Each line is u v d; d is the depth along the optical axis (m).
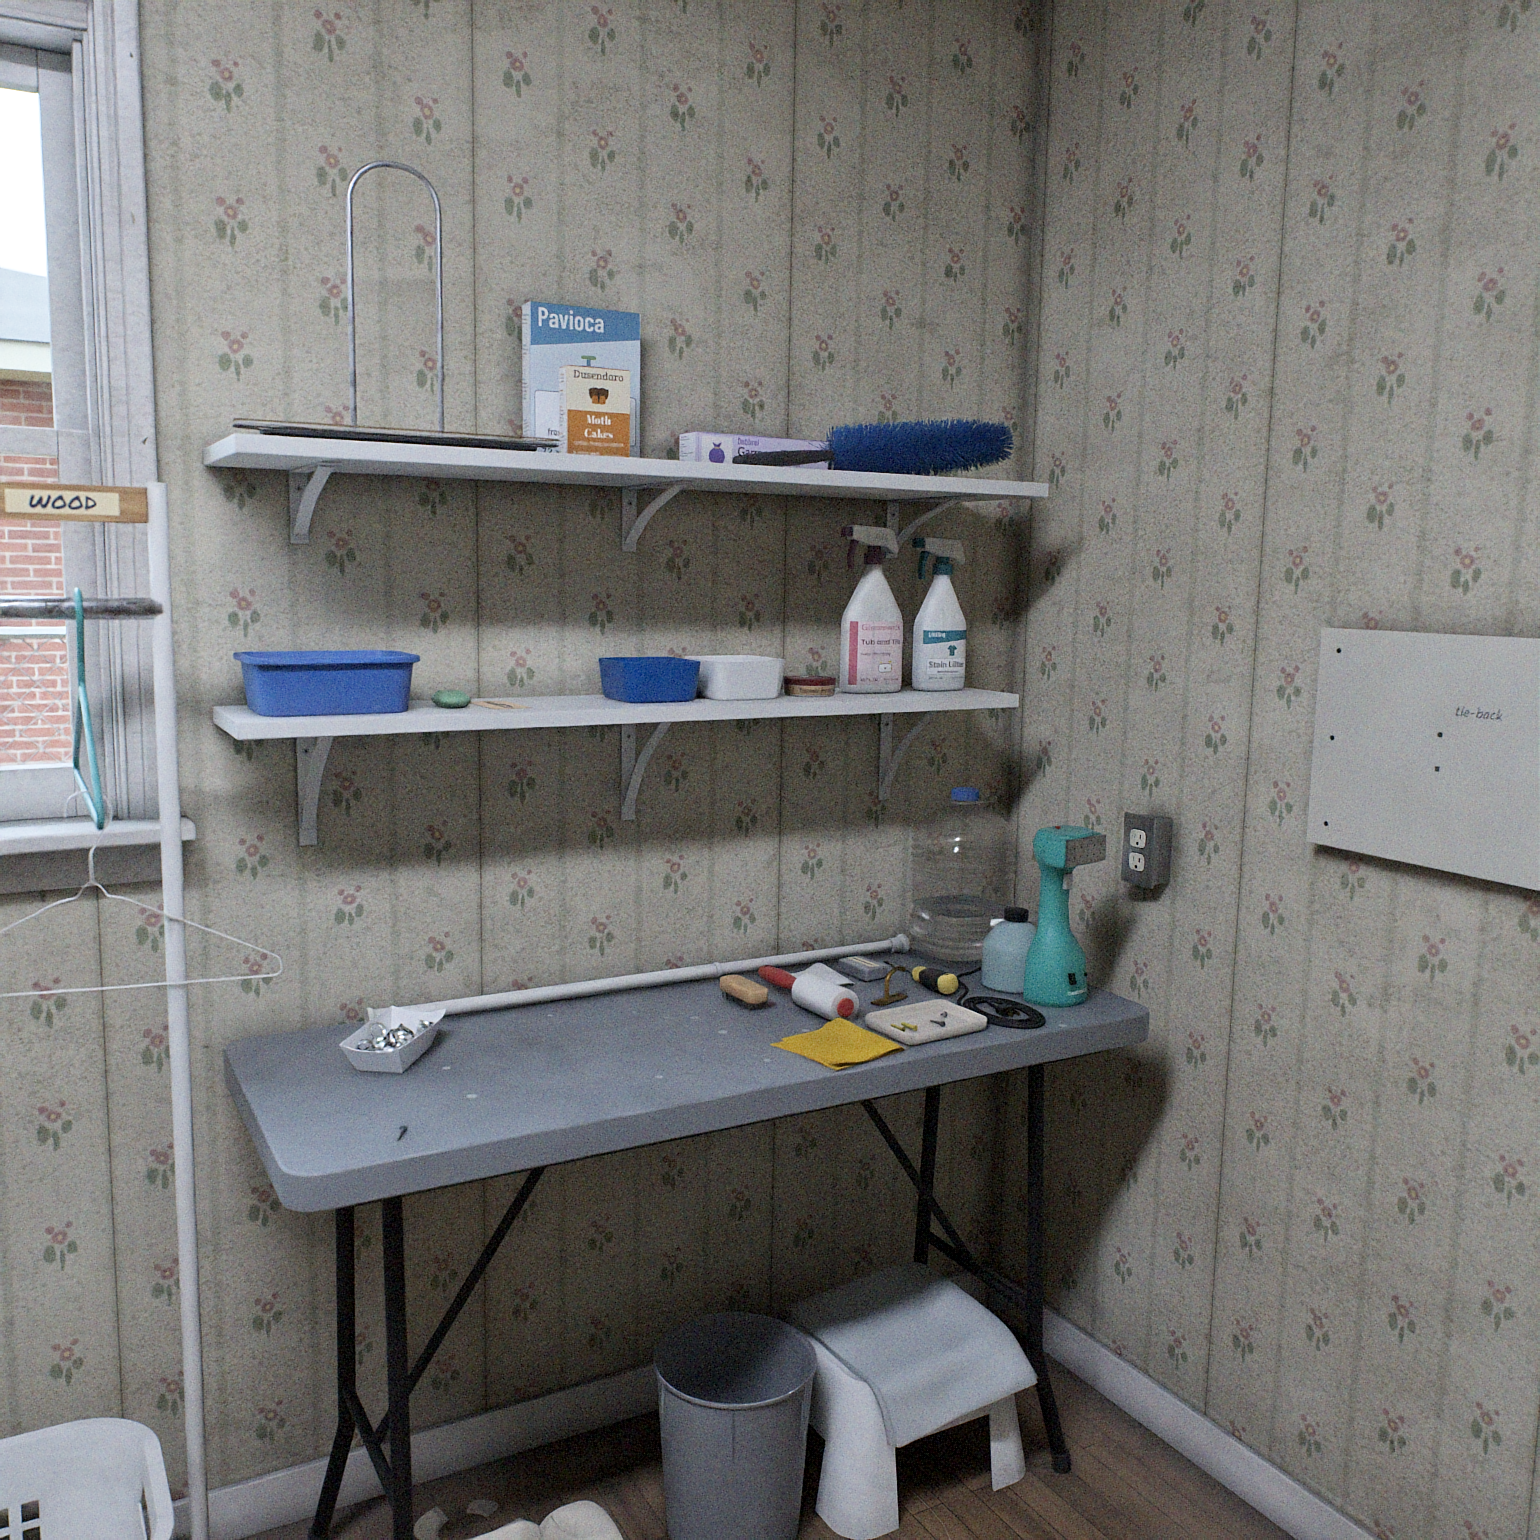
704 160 2.101
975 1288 2.653
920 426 2.112
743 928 2.308
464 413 1.969
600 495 2.086
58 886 1.775
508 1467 2.175
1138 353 2.213
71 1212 1.845
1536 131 1.637
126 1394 1.910
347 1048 1.761
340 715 1.766
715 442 2.075
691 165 2.091
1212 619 2.107
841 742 2.357
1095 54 2.263
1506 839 1.681
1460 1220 1.795
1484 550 1.720
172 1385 1.939
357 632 1.934
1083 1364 2.434
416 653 1.979
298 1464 2.044
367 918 1.992
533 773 2.089
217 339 1.798
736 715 2.010
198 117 1.755
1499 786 1.685
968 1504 2.108
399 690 1.798
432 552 1.972
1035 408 2.435
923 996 2.145
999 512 2.462
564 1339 2.238
